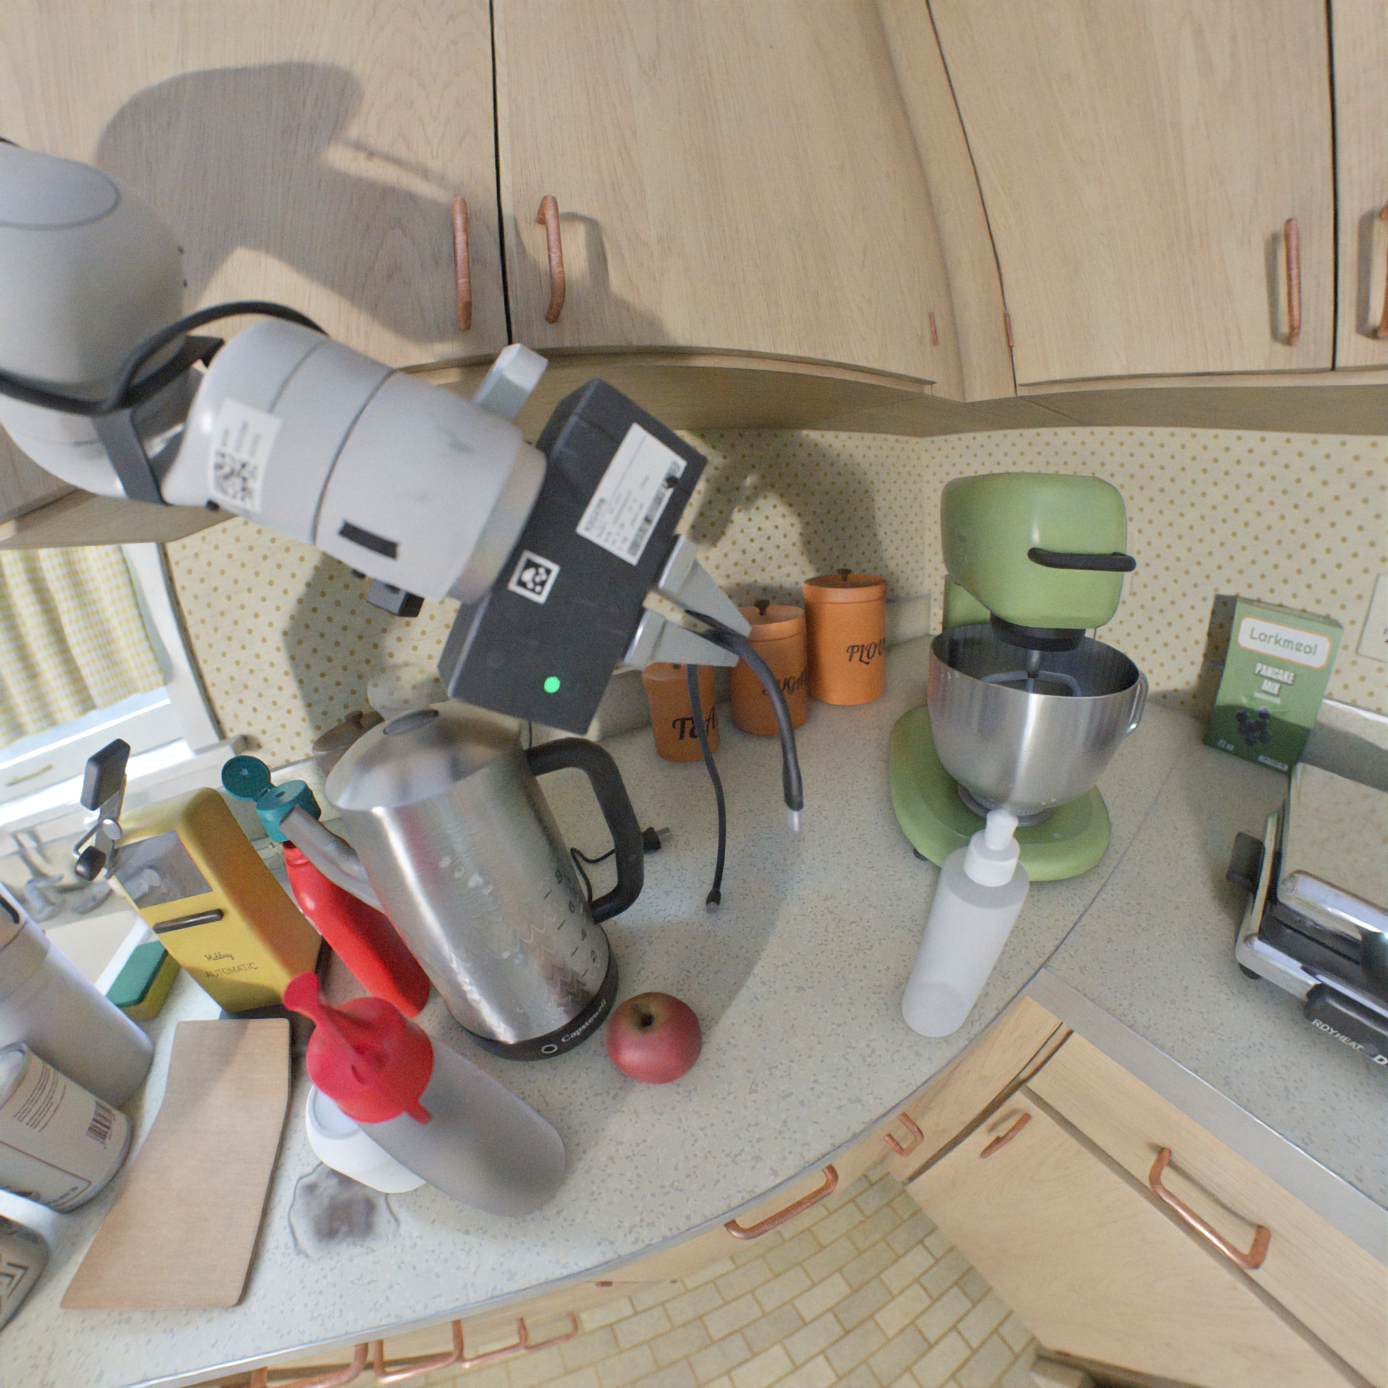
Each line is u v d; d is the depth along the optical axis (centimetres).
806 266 33.0
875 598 66.6
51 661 28.2
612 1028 23.6
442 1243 12.5
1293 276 10.6
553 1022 25.4
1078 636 30.2
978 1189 33.8
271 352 8.0
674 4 16.9
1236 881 21.2
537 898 23.7
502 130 18.6
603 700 70.8
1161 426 42.6
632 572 18.8
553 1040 25.2
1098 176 19.6
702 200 27.1
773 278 32.2
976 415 57.3
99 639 32.7
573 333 27.6
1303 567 29.4
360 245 18.5
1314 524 26.6
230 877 23.2
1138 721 32.8
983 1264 31.5
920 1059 22.5
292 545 46.1
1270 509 31.8
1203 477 39.9
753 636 61.9
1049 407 45.6
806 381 41.3
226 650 44.7
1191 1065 13.8
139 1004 19.8
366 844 19.1
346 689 54.6
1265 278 13.2
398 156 16.5
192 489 8.9
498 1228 14.0
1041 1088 27.4
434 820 19.4
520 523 14.3
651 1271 26.0
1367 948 8.4
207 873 21.2
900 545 92.6
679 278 29.2
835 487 80.9
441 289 22.5
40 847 29.1
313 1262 9.5
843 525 84.2
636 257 27.2
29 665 27.1
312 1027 24.3
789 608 68.2
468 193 20.1
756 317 32.9
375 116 14.2
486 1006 23.1
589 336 28.2
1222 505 38.5
